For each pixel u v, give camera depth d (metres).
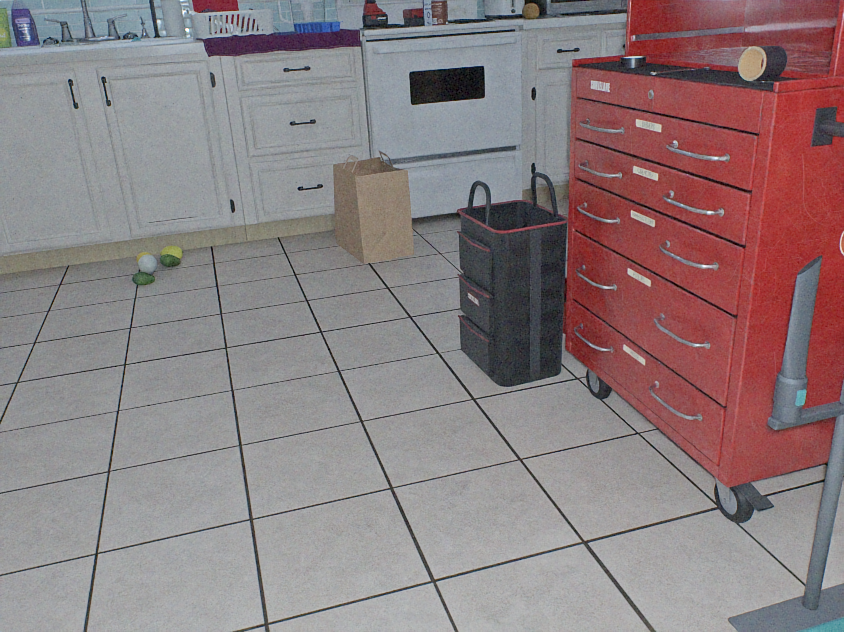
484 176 3.714
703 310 1.418
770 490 1.634
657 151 1.478
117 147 3.222
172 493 1.746
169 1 3.509
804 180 1.231
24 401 2.213
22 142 3.119
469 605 1.373
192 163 3.341
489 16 3.941
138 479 1.806
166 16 3.537
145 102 3.198
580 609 1.349
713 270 1.370
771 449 1.438
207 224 3.448
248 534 1.594
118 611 1.408
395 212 3.195
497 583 1.421
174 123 3.260
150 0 3.503
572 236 1.894
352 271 3.129
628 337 1.703
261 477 1.786
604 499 1.637
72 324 2.755
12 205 3.193
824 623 1.221
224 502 1.703
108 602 1.431
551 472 1.740
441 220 3.776
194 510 1.681
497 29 3.513
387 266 3.163
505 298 2.015
